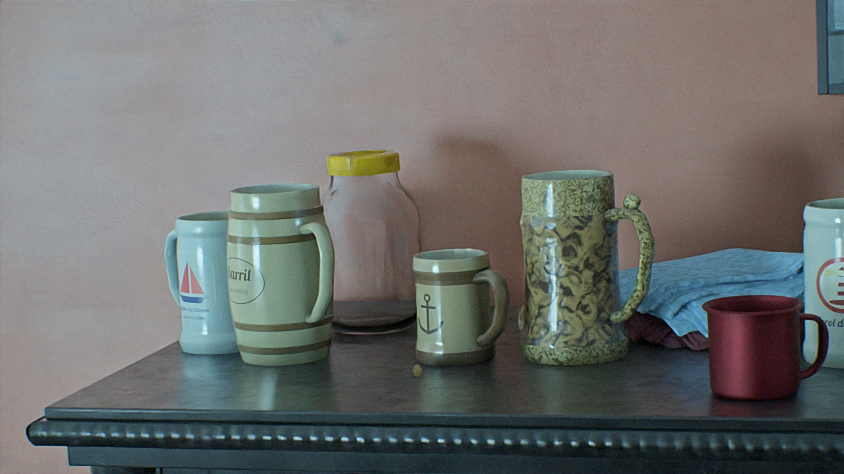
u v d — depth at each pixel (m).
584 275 1.860
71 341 2.399
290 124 2.272
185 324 2.035
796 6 2.087
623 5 2.139
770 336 1.665
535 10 2.168
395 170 2.077
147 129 2.324
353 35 2.233
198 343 2.019
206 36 2.284
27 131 2.370
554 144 2.187
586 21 2.154
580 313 1.864
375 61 2.230
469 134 2.213
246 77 2.278
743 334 1.666
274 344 1.934
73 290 2.387
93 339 2.390
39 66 2.351
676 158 2.150
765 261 2.021
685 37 2.126
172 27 2.294
